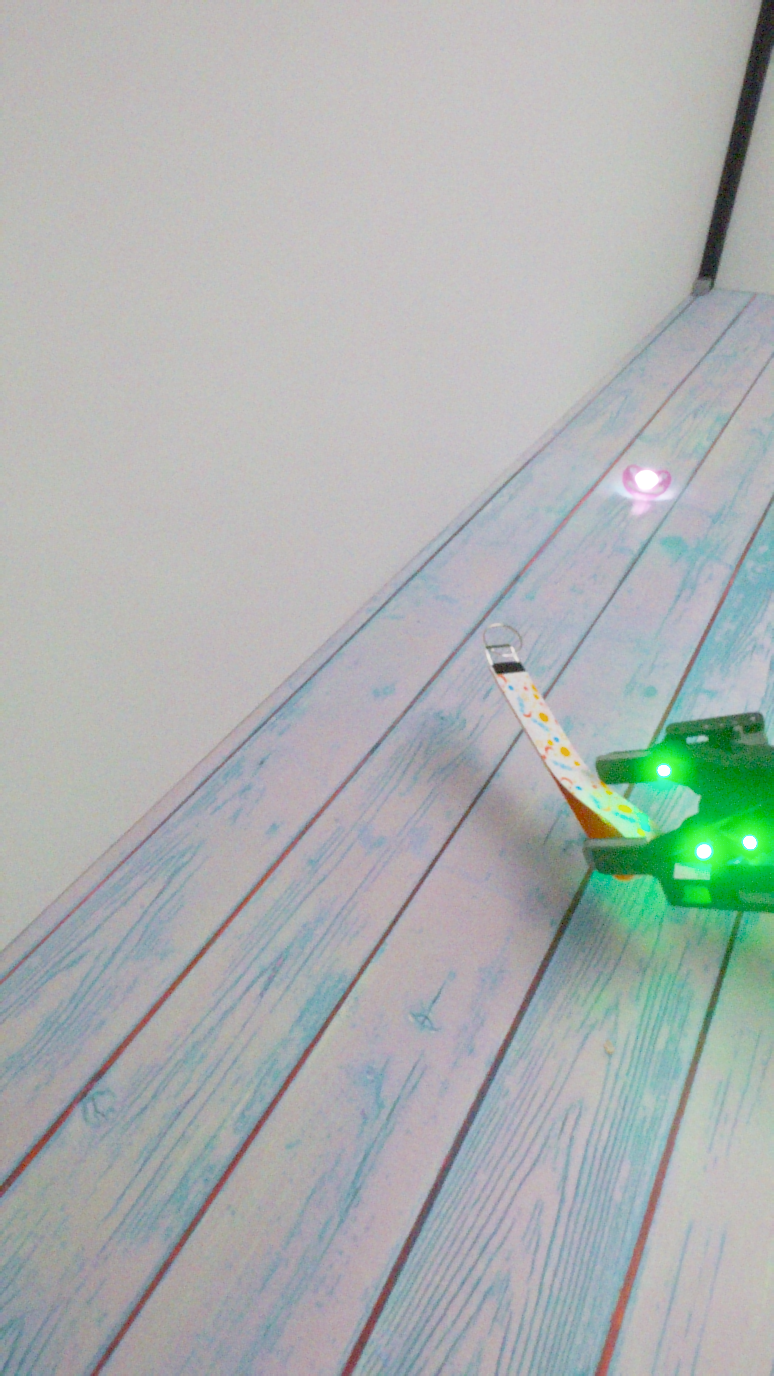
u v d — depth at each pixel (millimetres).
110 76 348
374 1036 436
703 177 1258
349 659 688
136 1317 346
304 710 640
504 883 509
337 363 572
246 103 418
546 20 658
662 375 1165
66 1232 371
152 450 447
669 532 829
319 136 474
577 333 1000
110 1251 365
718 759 443
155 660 513
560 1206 372
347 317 563
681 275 1358
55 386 378
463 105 596
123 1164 392
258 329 487
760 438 992
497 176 679
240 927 491
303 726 626
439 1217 370
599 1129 397
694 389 1120
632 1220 367
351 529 675
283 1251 363
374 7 476
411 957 472
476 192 658
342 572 688
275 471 553
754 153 1331
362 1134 399
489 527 850
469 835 539
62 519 409
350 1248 363
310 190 484
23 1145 401
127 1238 369
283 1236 367
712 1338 334
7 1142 402
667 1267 353
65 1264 362
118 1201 380
